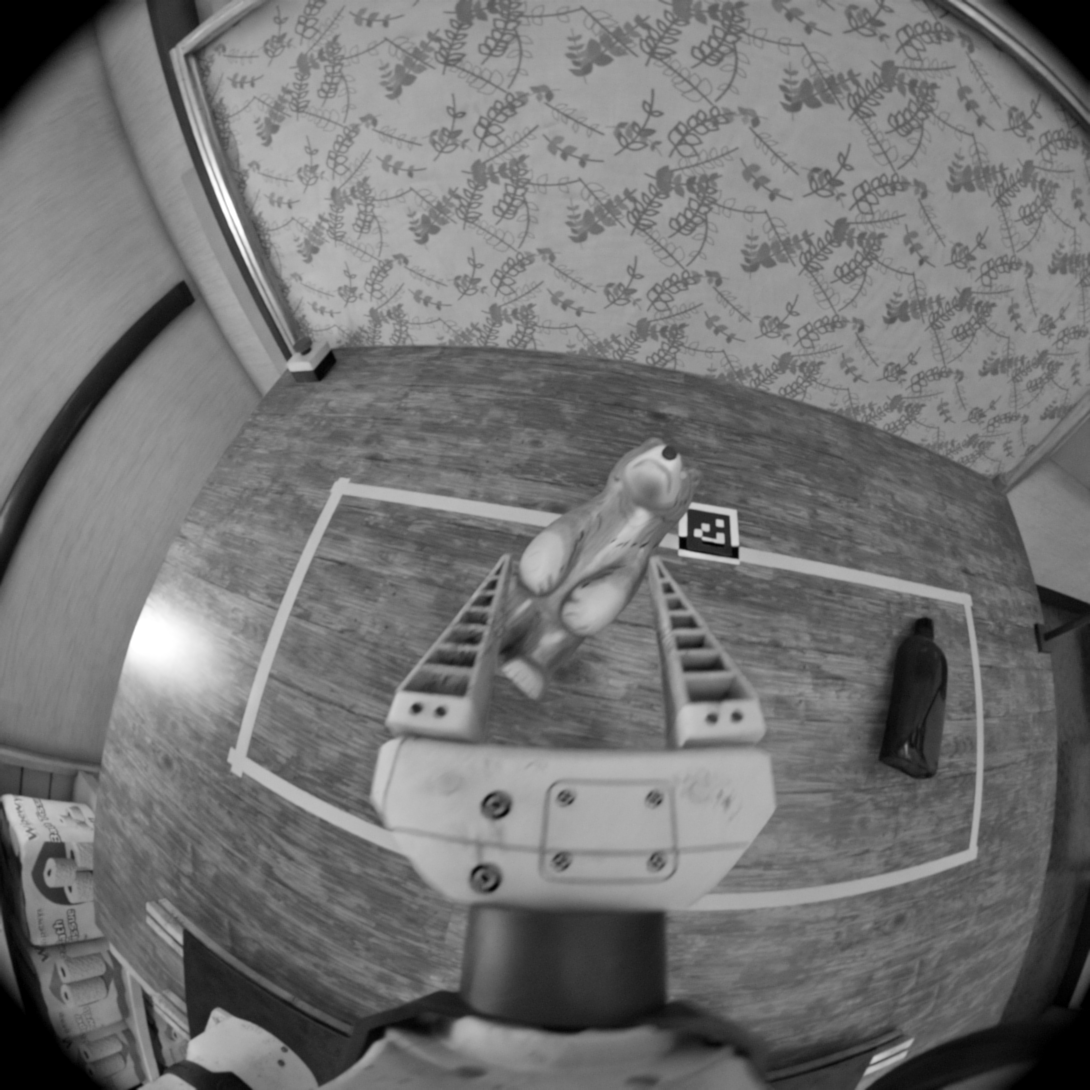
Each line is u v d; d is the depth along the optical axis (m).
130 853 0.225
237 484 0.523
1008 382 0.346
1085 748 0.610
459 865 0.077
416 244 0.473
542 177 0.364
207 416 0.891
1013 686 0.330
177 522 0.853
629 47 0.185
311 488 0.511
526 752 0.105
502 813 0.089
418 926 0.261
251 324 0.814
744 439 0.544
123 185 0.260
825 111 0.184
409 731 0.119
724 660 0.134
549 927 0.059
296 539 0.471
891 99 0.124
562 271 0.495
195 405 0.831
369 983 0.215
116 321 0.459
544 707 0.377
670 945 0.250
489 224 0.437
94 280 0.338
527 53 0.204
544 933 0.058
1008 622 0.382
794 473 0.515
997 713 0.317
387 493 0.501
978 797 0.265
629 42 0.178
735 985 0.213
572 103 0.264
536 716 0.373
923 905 0.210
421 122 0.291
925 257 0.281
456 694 0.143
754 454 0.530
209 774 0.315
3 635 0.253
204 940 0.186
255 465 0.540
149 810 0.270
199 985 0.128
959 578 0.427
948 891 0.208
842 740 0.341
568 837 0.083
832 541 0.462
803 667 0.386
